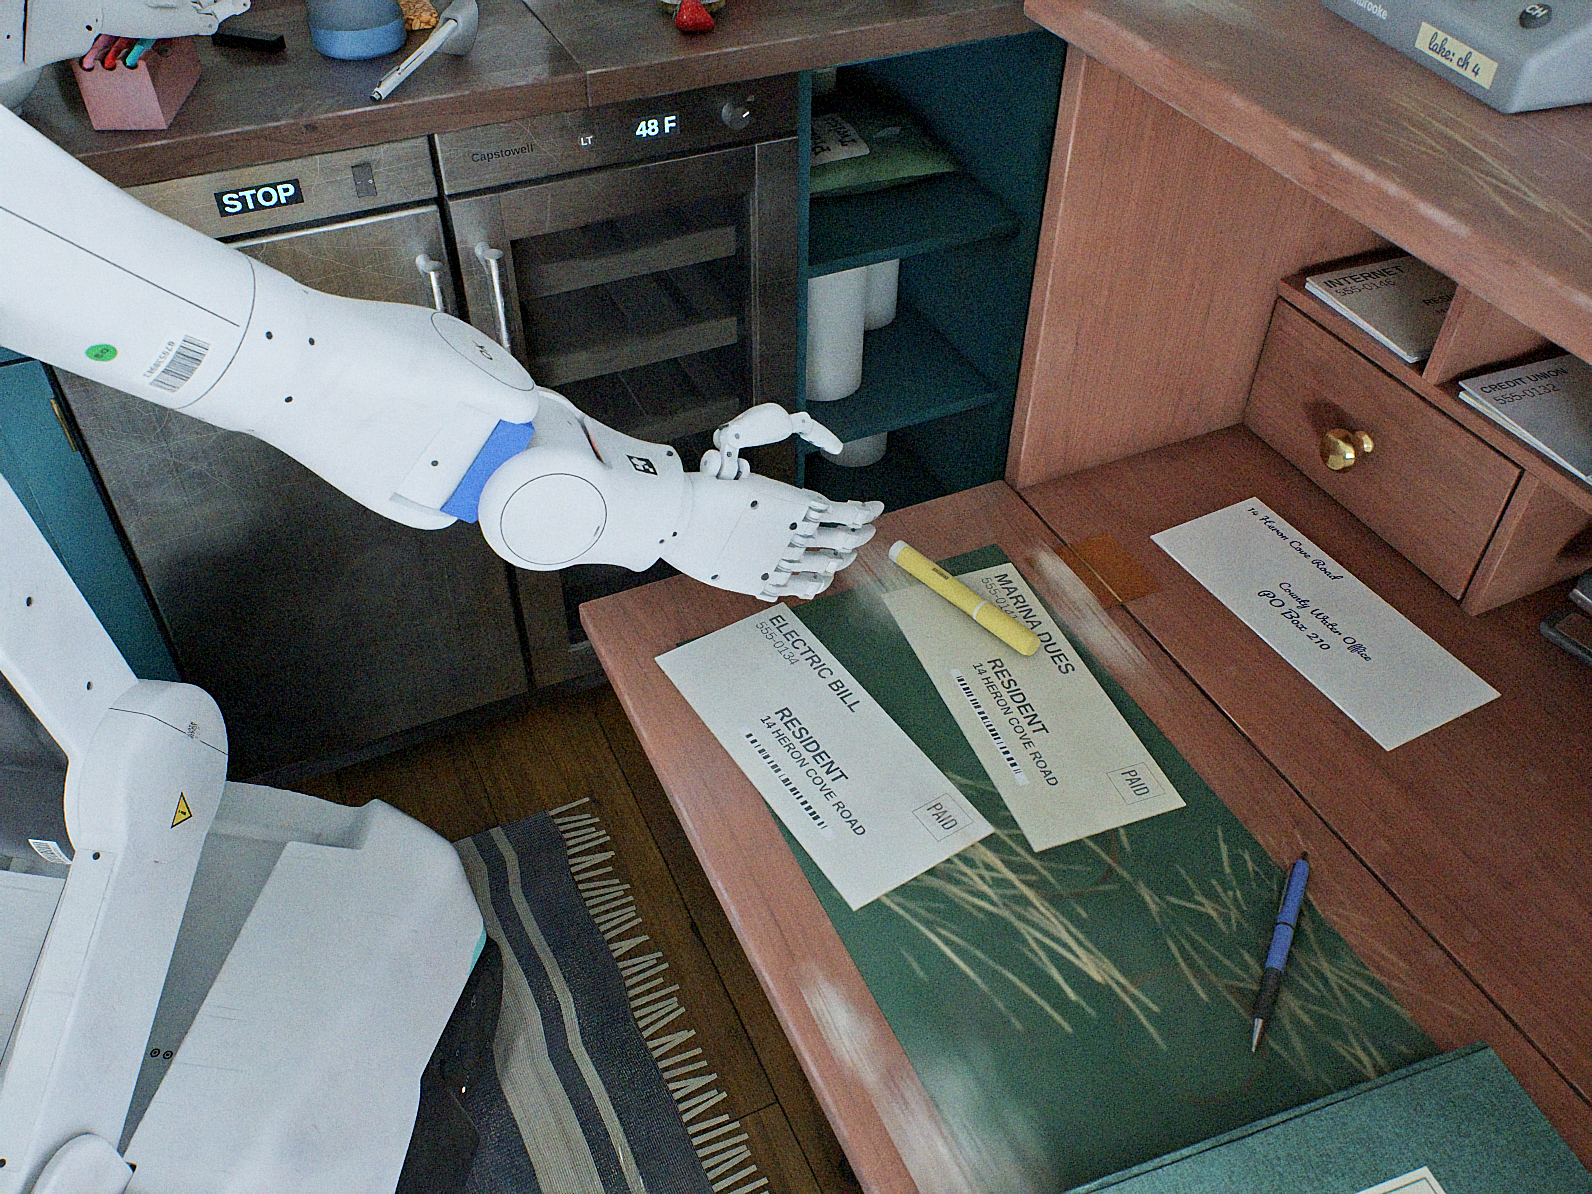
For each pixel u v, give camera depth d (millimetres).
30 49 1040
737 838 802
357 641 1596
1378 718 876
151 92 1130
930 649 919
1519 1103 659
